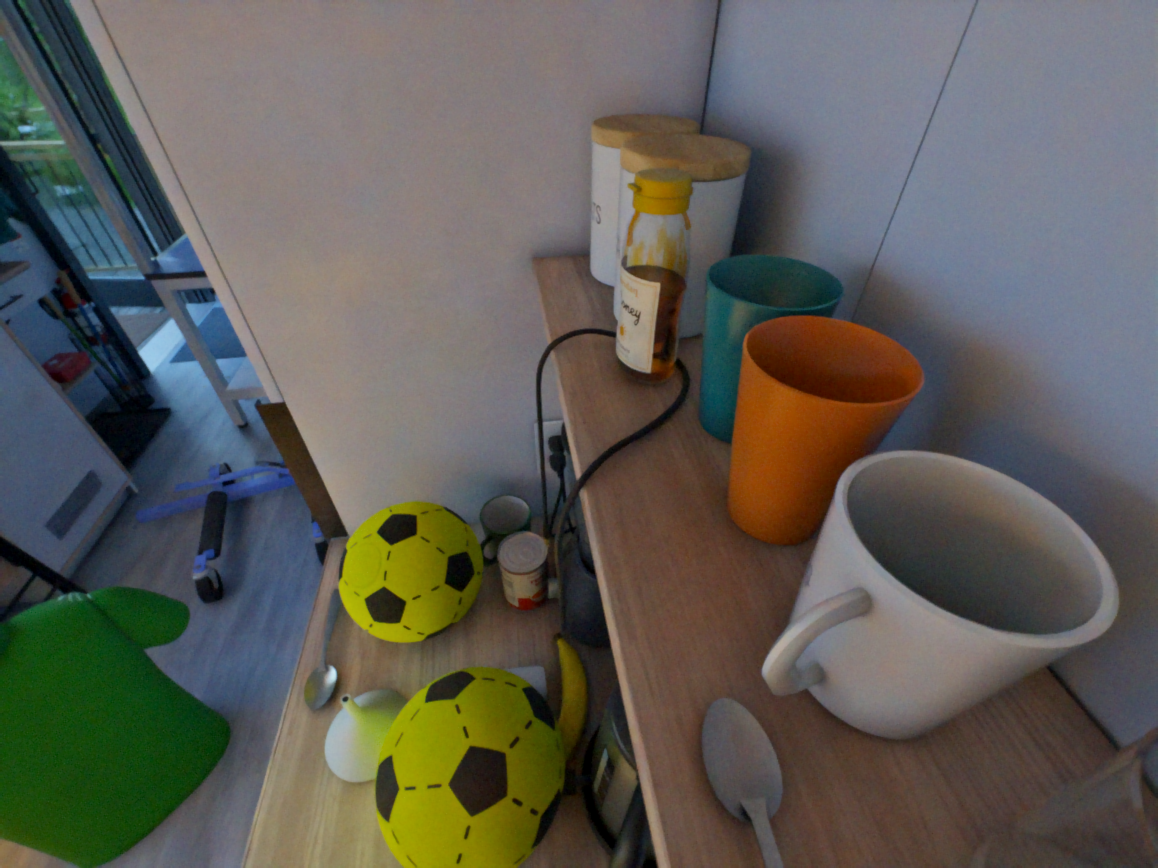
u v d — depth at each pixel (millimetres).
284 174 529
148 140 494
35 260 2356
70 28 2649
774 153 427
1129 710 208
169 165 509
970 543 212
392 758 487
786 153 409
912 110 284
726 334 300
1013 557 197
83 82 2777
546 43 493
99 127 2916
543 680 681
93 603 1100
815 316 278
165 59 456
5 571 1559
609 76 519
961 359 269
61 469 1855
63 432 1878
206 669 1644
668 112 548
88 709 1074
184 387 2848
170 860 1277
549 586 745
